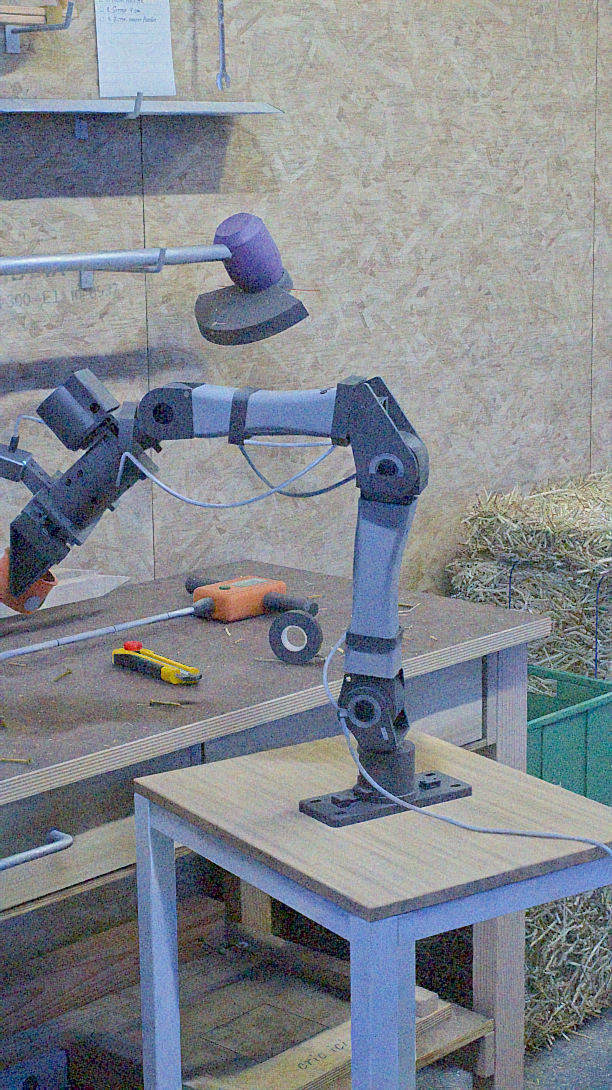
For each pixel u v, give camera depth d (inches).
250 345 123.17
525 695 108.83
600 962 128.01
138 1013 109.79
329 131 125.91
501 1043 111.56
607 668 131.41
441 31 132.70
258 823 80.08
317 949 130.24
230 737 91.78
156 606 112.10
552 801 82.27
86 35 110.32
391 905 71.46
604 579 132.59
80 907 118.75
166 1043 87.85
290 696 93.16
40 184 109.31
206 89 117.58
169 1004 87.59
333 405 78.35
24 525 81.33
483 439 142.01
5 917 83.13
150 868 85.84
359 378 79.81
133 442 80.98
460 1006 112.51
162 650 101.98
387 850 76.73
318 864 75.32
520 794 83.24
